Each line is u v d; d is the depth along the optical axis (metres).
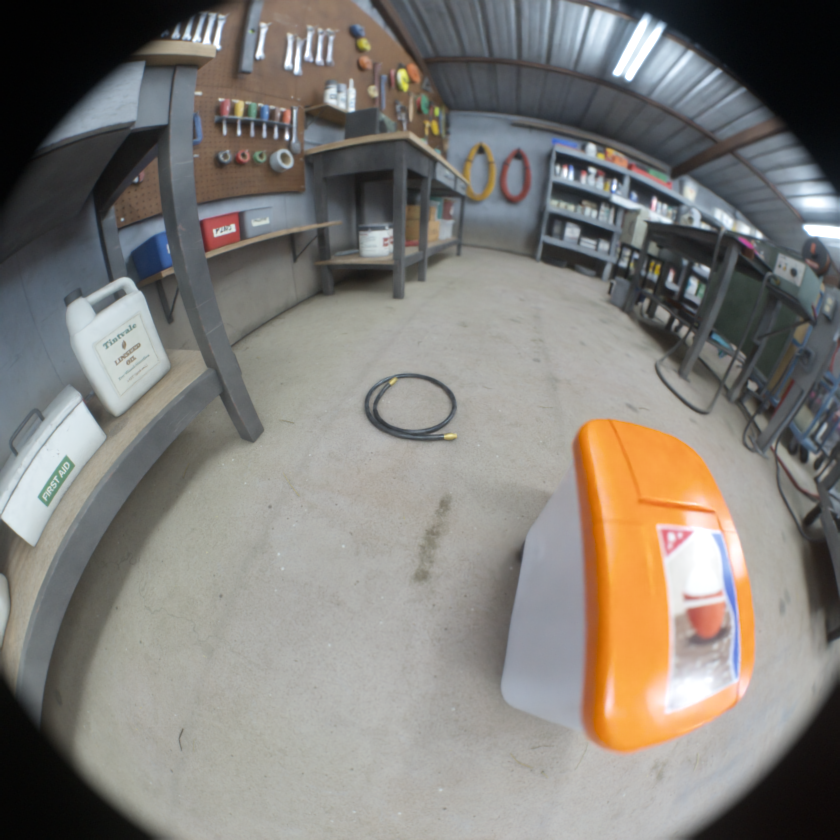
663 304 1.282
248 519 0.468
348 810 0.122
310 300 1.395
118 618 0.243
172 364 0.483
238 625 0.323
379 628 0.357
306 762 0.180
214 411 0.693
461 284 1.684
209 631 0.301
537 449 0.633
